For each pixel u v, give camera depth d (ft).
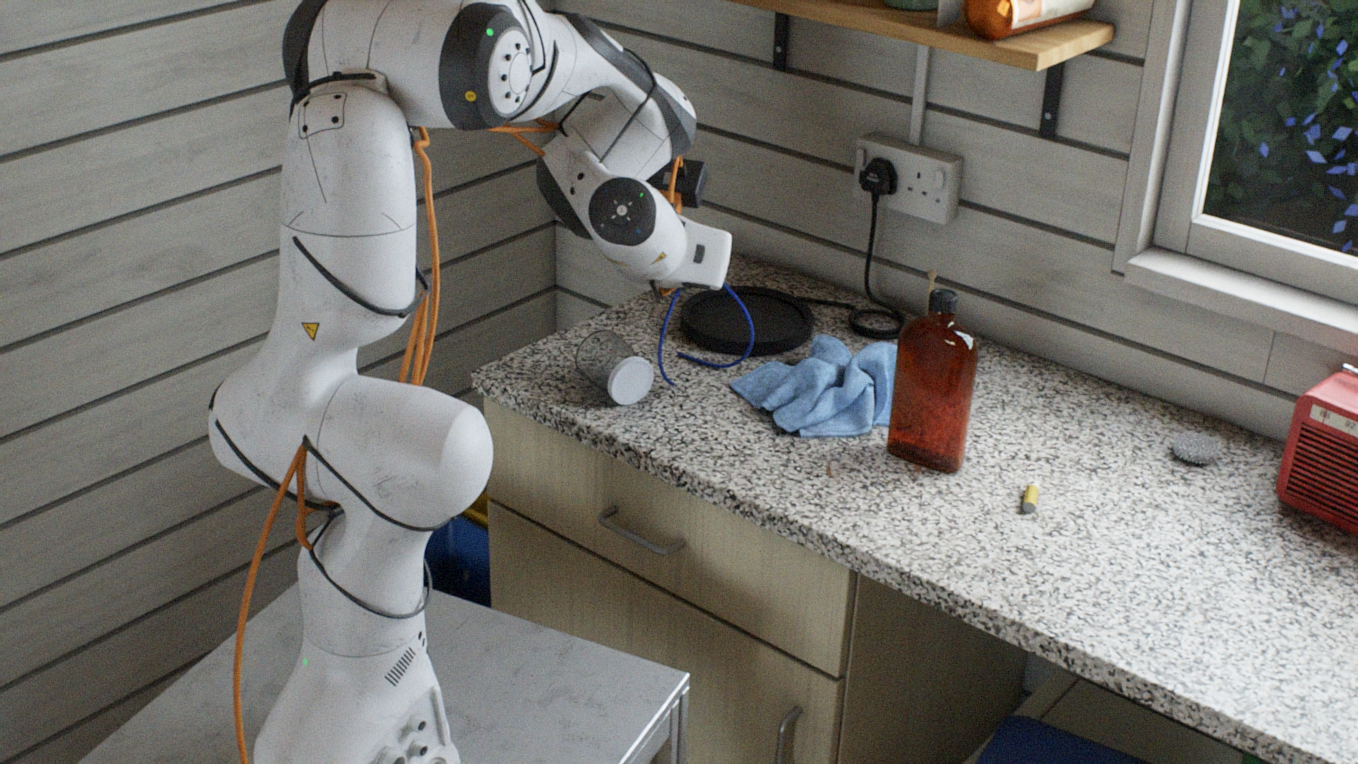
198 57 6.339
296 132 3.866
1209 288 5.877
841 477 5.686
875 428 6.023
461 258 7.971
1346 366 5.411
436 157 7.585
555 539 6.504
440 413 4.074
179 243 6.568
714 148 7.479
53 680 6.764
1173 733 6.355
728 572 5.842
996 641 6.801
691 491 5.730
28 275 6.045
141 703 7.214
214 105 6.479
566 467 6.288
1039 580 5.104
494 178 7.955
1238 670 4.671
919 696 6.302
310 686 4.440
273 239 6.961
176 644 7.272
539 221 8.328
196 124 6.439
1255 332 5.909
